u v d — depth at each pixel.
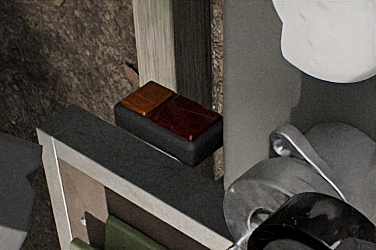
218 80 1.676
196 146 0.879
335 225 0.347
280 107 0.461
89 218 0.995
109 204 0.941
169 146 0.900
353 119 0.429
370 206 0.419
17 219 0.099
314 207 0.356
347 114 0.430
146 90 0.940
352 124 0.431
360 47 0.350
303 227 0.346
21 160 0.105
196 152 0.882
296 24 0.360
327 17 0.348
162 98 0.928
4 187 0.102
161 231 0.895
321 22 0.351
